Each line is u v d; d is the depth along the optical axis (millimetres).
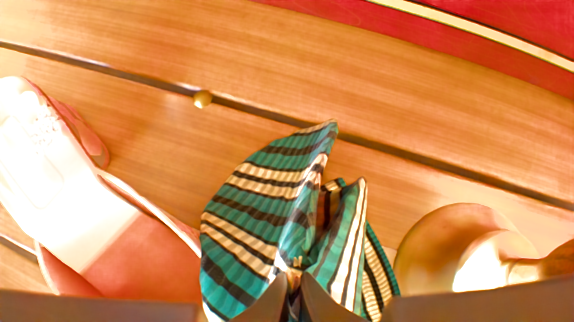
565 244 116
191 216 247
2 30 284
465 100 254
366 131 253
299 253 132
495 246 180
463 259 184
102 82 268
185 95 265
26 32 281
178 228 196
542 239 234
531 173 242
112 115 262
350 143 252
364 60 262
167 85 272
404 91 257
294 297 126
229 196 231
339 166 249
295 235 137
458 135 250
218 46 269
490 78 257
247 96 261
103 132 260
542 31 199
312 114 256
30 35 280
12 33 282
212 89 263
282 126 256
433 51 262
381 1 229
